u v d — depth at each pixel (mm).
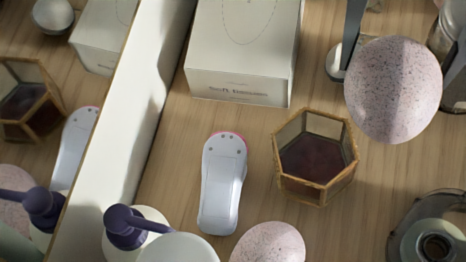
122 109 544
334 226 585
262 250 523
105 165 528
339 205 593
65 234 474
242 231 592
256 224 593
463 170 597
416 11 676
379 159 609
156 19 590
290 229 540
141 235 448
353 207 591
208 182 562
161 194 616
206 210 560
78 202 487
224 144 576
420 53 371
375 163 608
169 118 650
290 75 604
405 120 357
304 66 661
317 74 655
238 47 606
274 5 623
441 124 618
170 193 615
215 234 572
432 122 620
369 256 571
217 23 620
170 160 630
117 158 554
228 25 618
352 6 364
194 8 714
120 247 448
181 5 662
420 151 609
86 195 500
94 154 500
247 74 592
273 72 591
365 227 582
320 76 654
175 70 676
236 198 564
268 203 601
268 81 596
